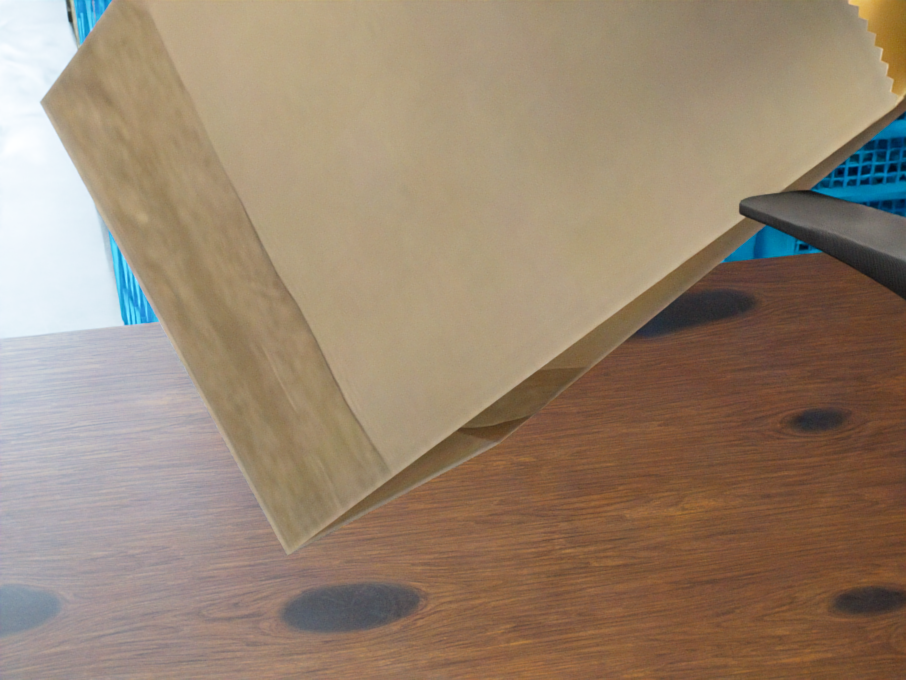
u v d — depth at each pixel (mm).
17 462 1171
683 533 1135
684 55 460
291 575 1103
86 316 2717
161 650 1058
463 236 540
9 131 3075
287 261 606
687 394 1231
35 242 2849
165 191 647
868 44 426
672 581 1105
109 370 1239
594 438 1197
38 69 3219
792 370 1251
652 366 1251
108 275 2791
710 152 466
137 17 627
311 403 624
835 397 1231
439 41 516
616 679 1048
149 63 630
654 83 470
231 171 612
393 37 529
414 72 529
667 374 1246
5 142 3050
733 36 448
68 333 1267
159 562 1109
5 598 1085
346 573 1105
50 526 1130
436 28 515
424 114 533
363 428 606
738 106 456
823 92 437
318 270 597
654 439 1197
